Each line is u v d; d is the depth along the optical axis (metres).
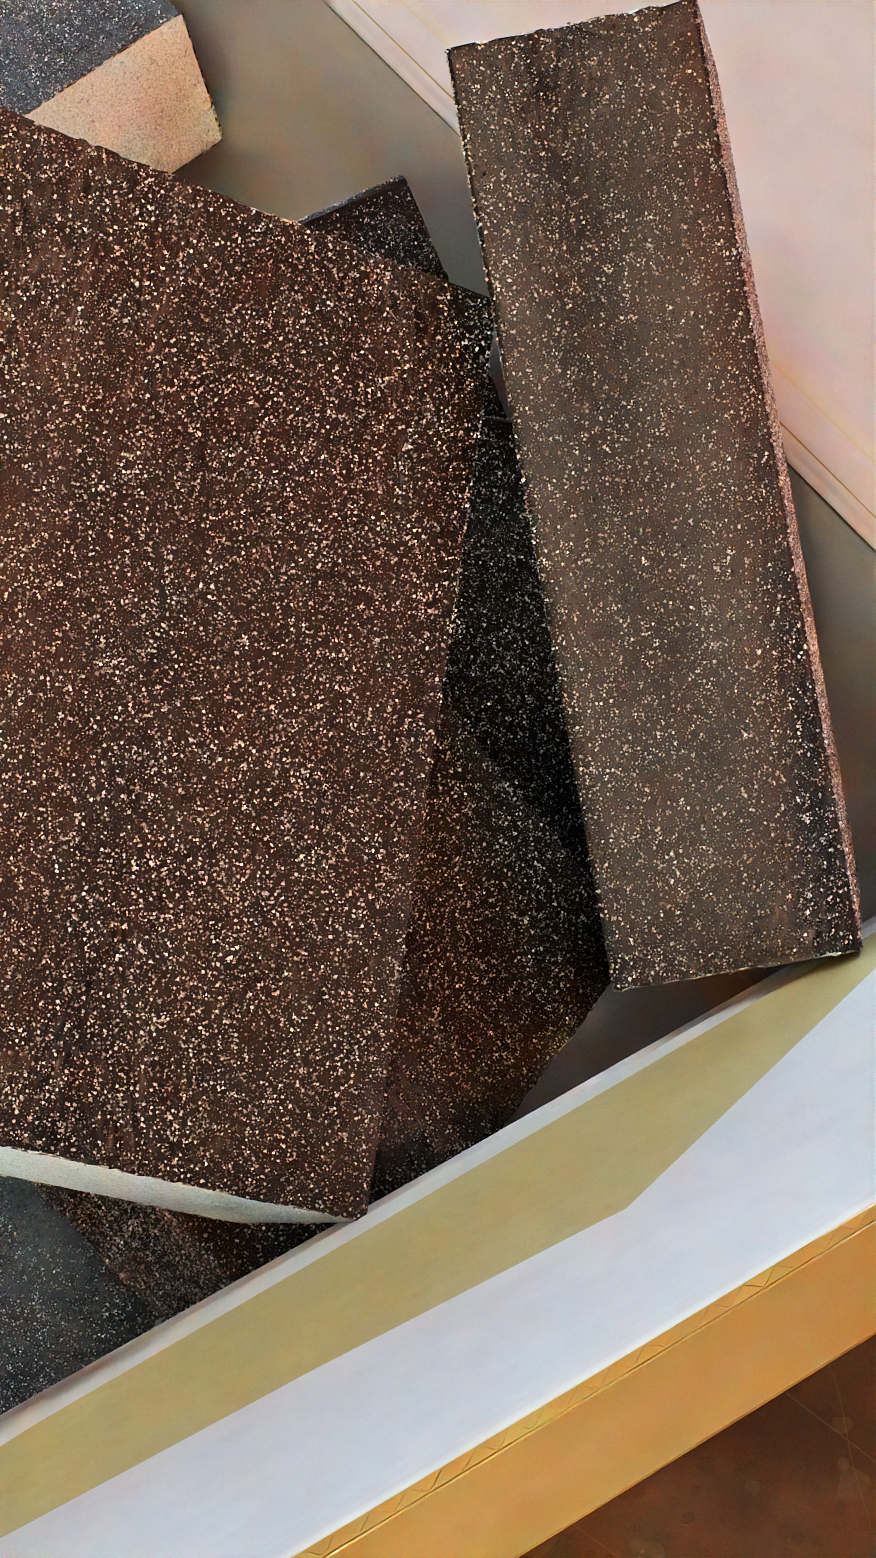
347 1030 0.339
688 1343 0.415
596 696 0.349
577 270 0.345
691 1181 0.299
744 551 0.345
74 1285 0.424
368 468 0.347
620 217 0.343
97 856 0.325
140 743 0.329
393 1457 0.265
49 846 0.322
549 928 0.388
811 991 0.343
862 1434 0.444
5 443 0.323
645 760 0.349
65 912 0.322
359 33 0.459
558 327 0.345
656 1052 0.348
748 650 0.346
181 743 0.331
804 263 0.415
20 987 0.318
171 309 0.336
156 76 0.499
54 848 0.322
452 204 0.459
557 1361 0.270
